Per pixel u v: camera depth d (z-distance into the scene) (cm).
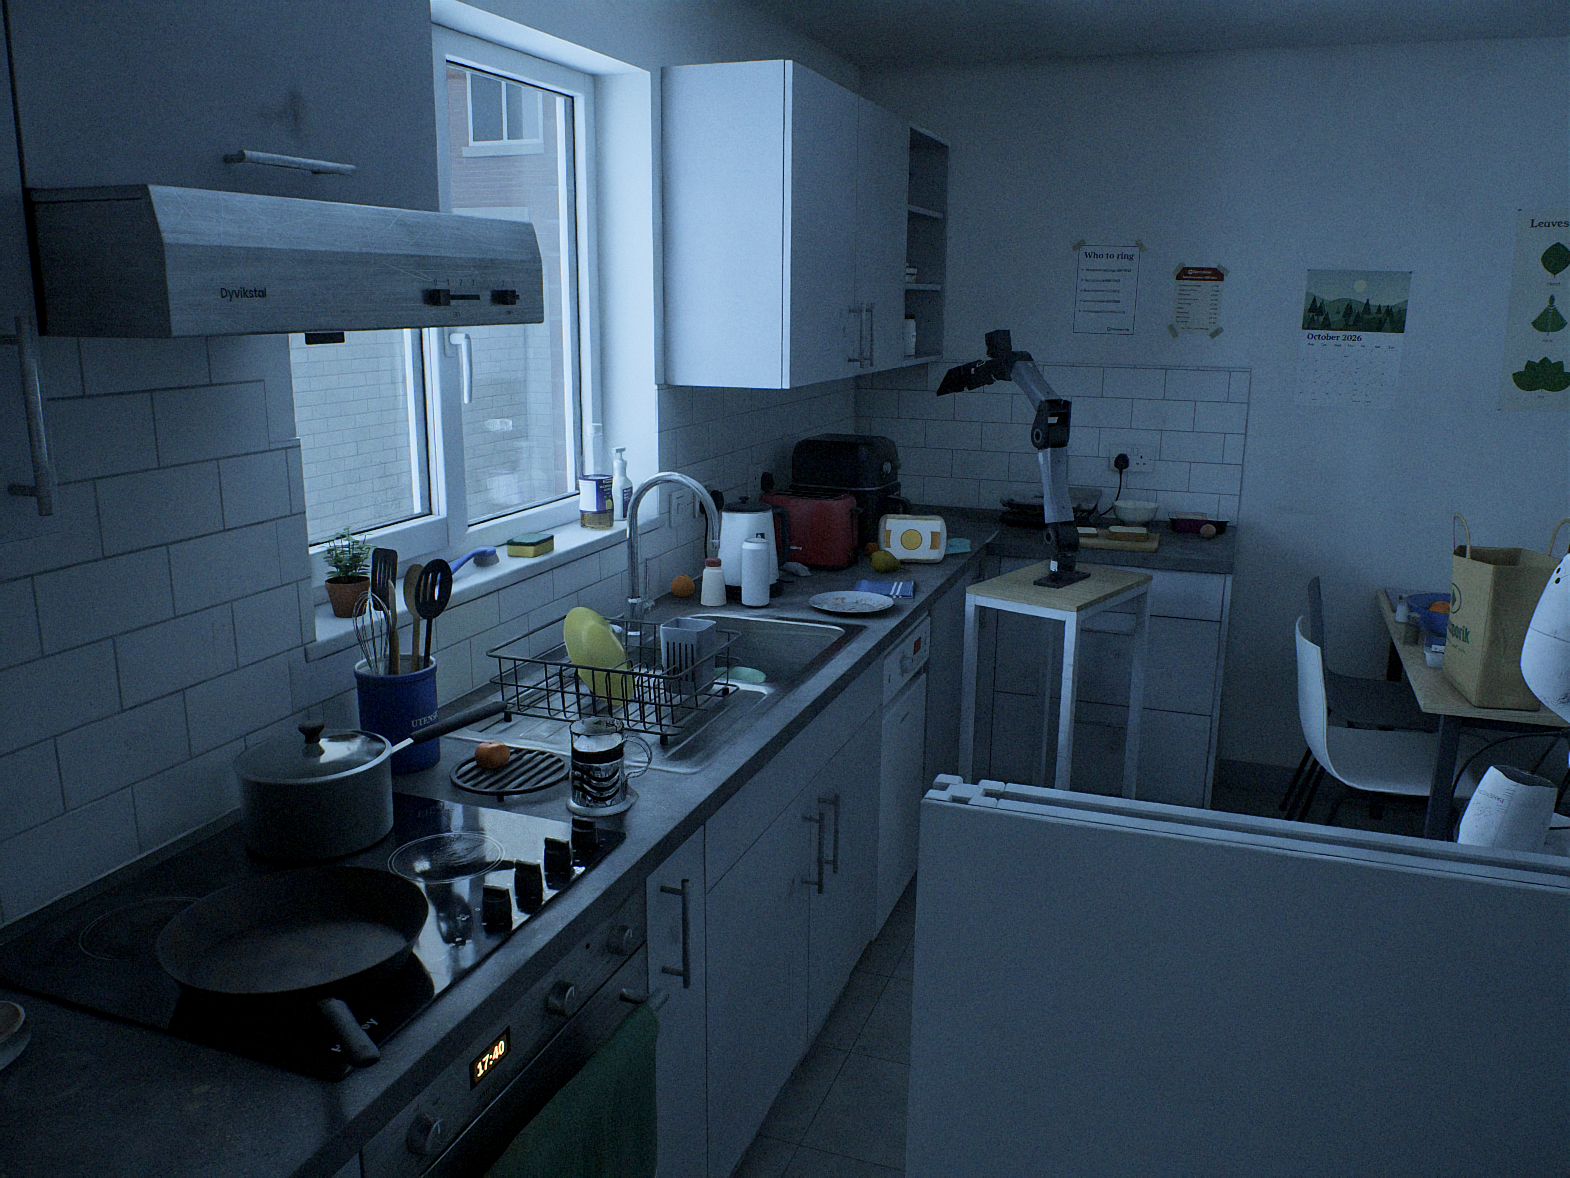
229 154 123.6
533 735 207.7
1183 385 400.5
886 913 305.9
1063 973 67.6
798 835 231.7
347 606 201.5
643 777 189.1
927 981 70.5
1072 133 396.3
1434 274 369.0
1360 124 367.2
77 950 135.9
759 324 284.5
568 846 157.5
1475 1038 60.8
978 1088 70.9
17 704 141.7
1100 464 415.3
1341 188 372.8
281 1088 113.8
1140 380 404.9
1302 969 63.0
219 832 166.6
